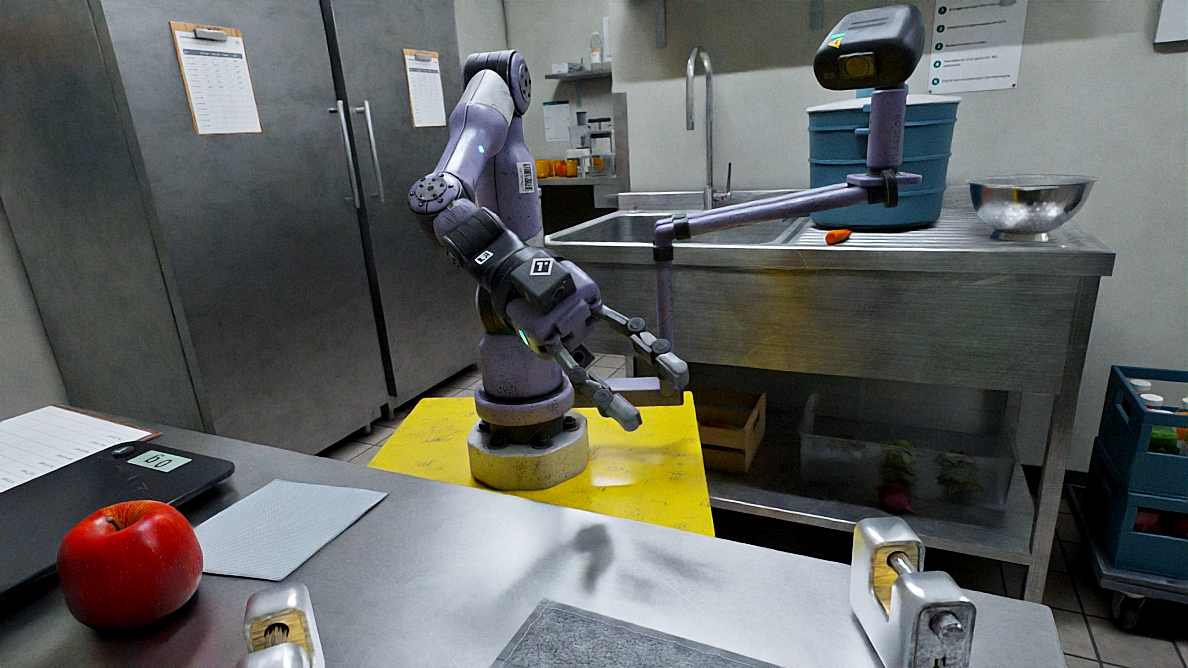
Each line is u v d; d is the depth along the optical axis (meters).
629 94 2.232
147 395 2.187
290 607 0.333
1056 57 1.728
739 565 0.441
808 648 0.369
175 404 2.133
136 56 1.793
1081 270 1.275
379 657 0.383
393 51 2.664
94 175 1.941
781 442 2.091
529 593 0.427
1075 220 1.818
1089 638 1.514
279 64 2.194
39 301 2.292
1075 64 1.716
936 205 1.619
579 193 4.944
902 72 0.572
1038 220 1.363
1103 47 1.682
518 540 0.484
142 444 0.646
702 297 1.625
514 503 0.533
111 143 1.862
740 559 0.447
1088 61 1.703
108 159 1.890
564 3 4.550
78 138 1.918
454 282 3.146
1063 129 1.767
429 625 0.405
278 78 2.195
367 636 0.400
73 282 2.164
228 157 2.056
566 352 0.461
